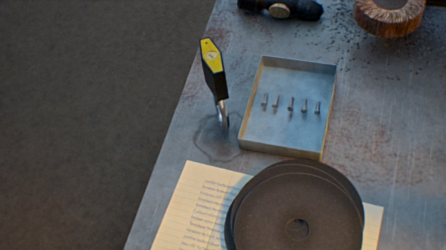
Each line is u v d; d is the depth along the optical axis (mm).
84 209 1491
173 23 1856
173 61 1760
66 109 1692
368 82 642
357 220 541
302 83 649
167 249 549
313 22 704
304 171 578
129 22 1879
